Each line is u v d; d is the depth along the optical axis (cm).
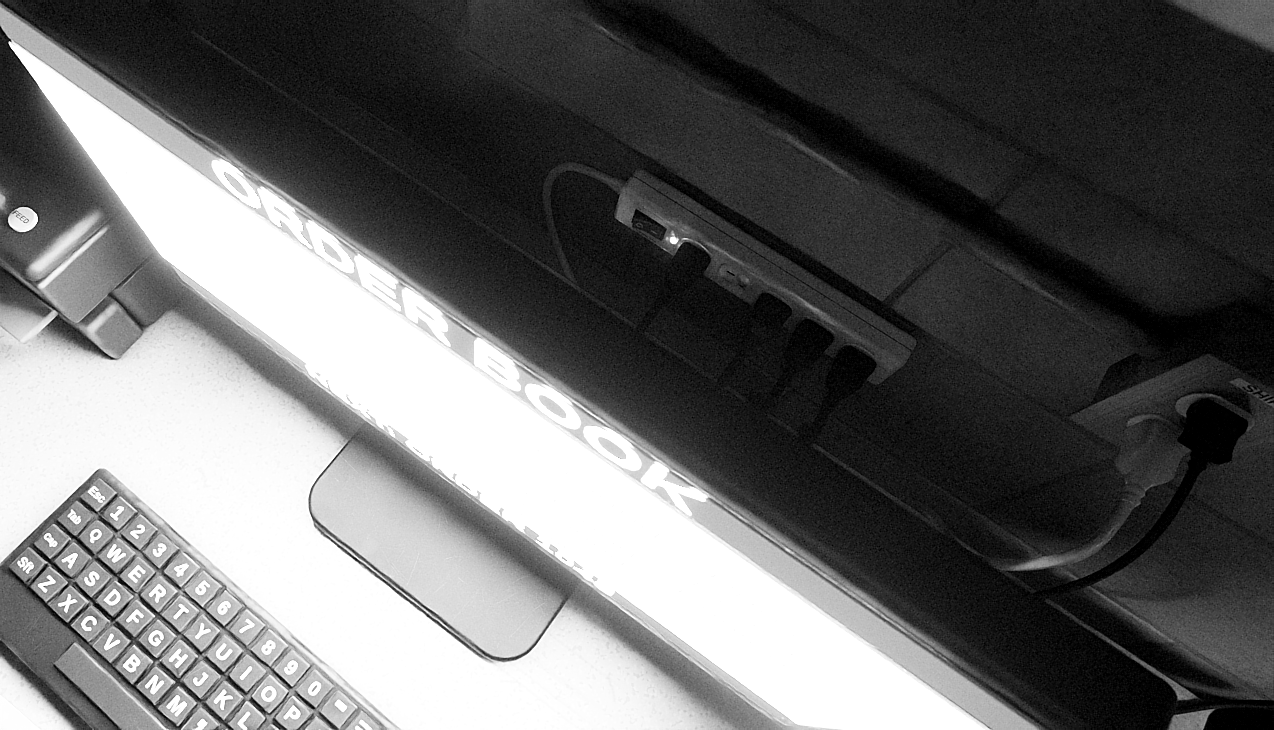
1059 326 56.7
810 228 64.6
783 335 78.5
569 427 32.9
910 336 66.0
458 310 30.8
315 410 72.8
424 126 89.8
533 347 30.1
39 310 67.5
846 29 49.0
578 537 47.4
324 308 42.3
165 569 65.3
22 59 40.8
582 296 31.0
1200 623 73.6
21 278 61.2
